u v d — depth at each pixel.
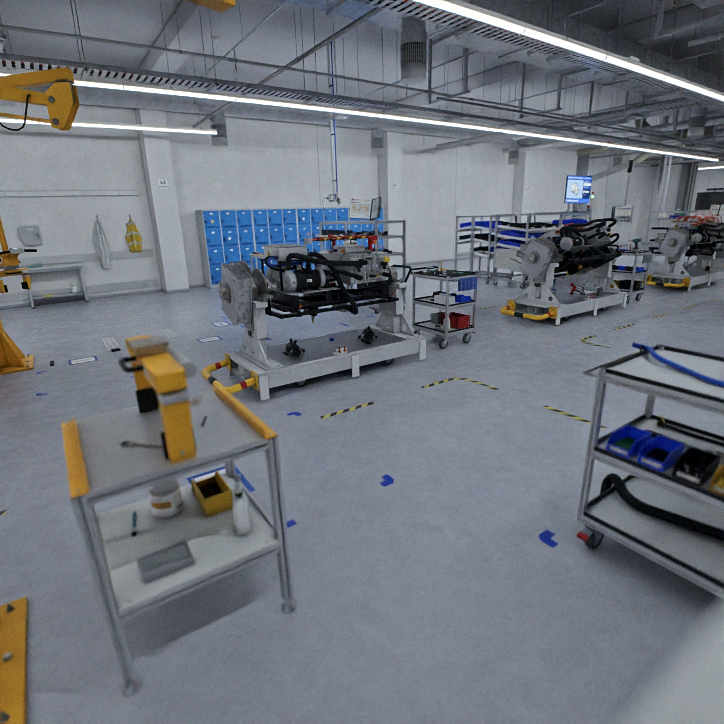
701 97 7.085
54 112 4.415
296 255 3.999
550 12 6.016
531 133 9.980
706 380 1.725
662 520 2.030
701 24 4.374
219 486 2.084
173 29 6.640
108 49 7.771
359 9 5.062
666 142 14.152
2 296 8.949
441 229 15.129
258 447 1.605
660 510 2.024
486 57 8.834
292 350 4.372
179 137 10.076
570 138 10.789
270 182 11.495
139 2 6.143
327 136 12.058
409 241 14.487
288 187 11.795
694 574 1.724
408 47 5.365
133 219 9.961
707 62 9.238
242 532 1.769
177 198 10.363
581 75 7.723
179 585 1.548
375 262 4.410
